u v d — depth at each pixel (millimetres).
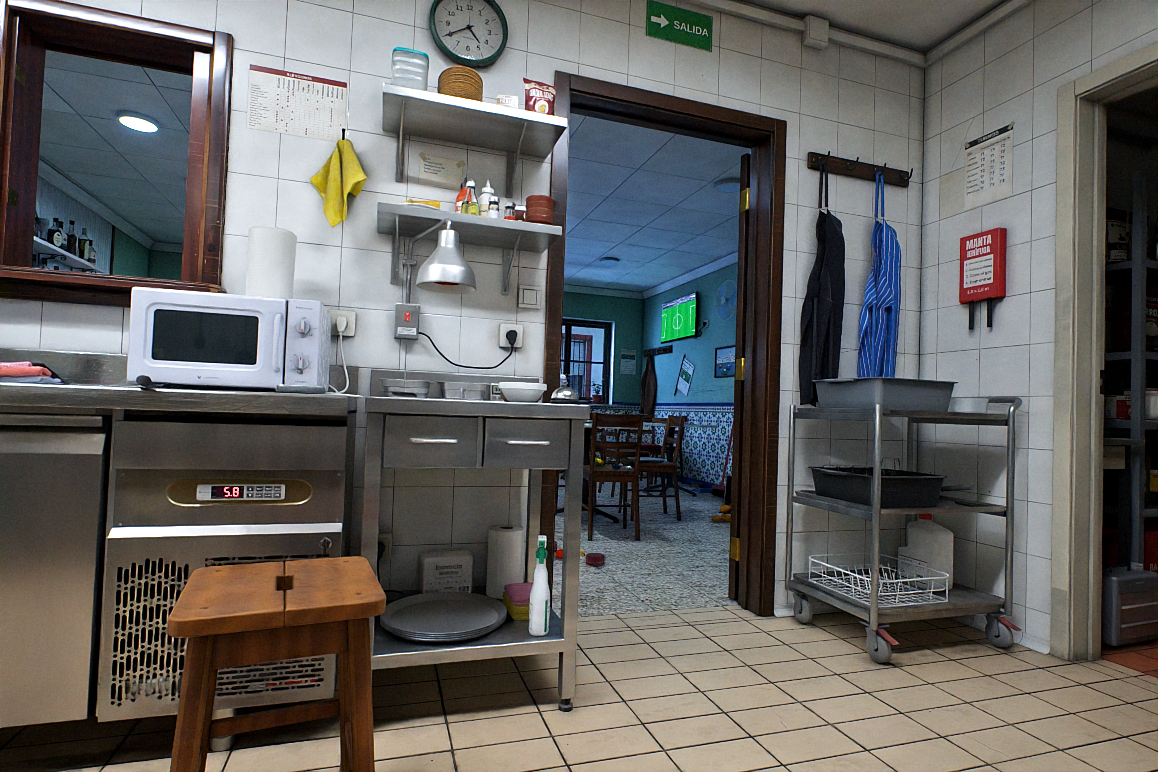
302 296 1979
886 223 2663
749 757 1457
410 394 1576
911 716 1690
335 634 1010
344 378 2000
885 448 2724
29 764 1325
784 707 1717
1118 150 3256
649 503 5563
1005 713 1726
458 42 2134
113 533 1318
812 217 2619
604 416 3863
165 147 4222
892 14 2576
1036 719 1700
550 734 1532
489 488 2161
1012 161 2412
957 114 2658
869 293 2592
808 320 2486
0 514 1250
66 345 1777
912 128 2805
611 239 6079
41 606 1269
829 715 1679
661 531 4248
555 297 2234
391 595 1973
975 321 2536
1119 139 3237
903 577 2474
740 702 1738
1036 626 2249
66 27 1818
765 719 1644
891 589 2360
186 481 1378
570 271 7531
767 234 2556
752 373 2605
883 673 1974
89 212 5419
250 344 1632
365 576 1142
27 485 1265
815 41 2592
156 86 3395
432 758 1406
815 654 2114
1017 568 2325
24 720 1257
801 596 2440
